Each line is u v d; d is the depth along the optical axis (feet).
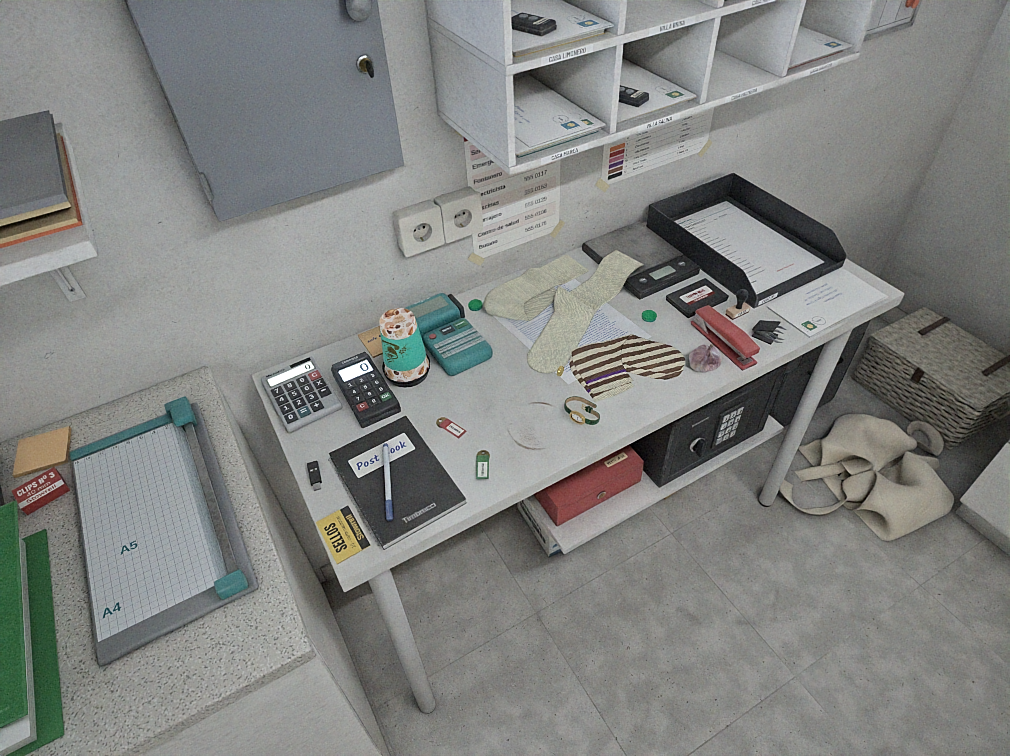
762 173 5.518
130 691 2.630
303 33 2.860
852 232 6.916
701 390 3.876
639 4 3.300
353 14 2.821
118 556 3.009
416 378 3.963
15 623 2.582
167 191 3.218
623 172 4.690
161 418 3.567
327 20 2.876
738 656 5.354
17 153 2.362
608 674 5.298
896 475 6.405
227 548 2.950
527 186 4.326
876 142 6.095
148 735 2.515
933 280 7.331
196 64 2.730
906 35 5.353
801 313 4.285
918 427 6.840
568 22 3.027
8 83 2.663
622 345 4.102
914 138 6.385
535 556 6.048
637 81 3.675
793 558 5.928
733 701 5.121
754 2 3.295
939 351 6.738
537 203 4.461
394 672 5.382
